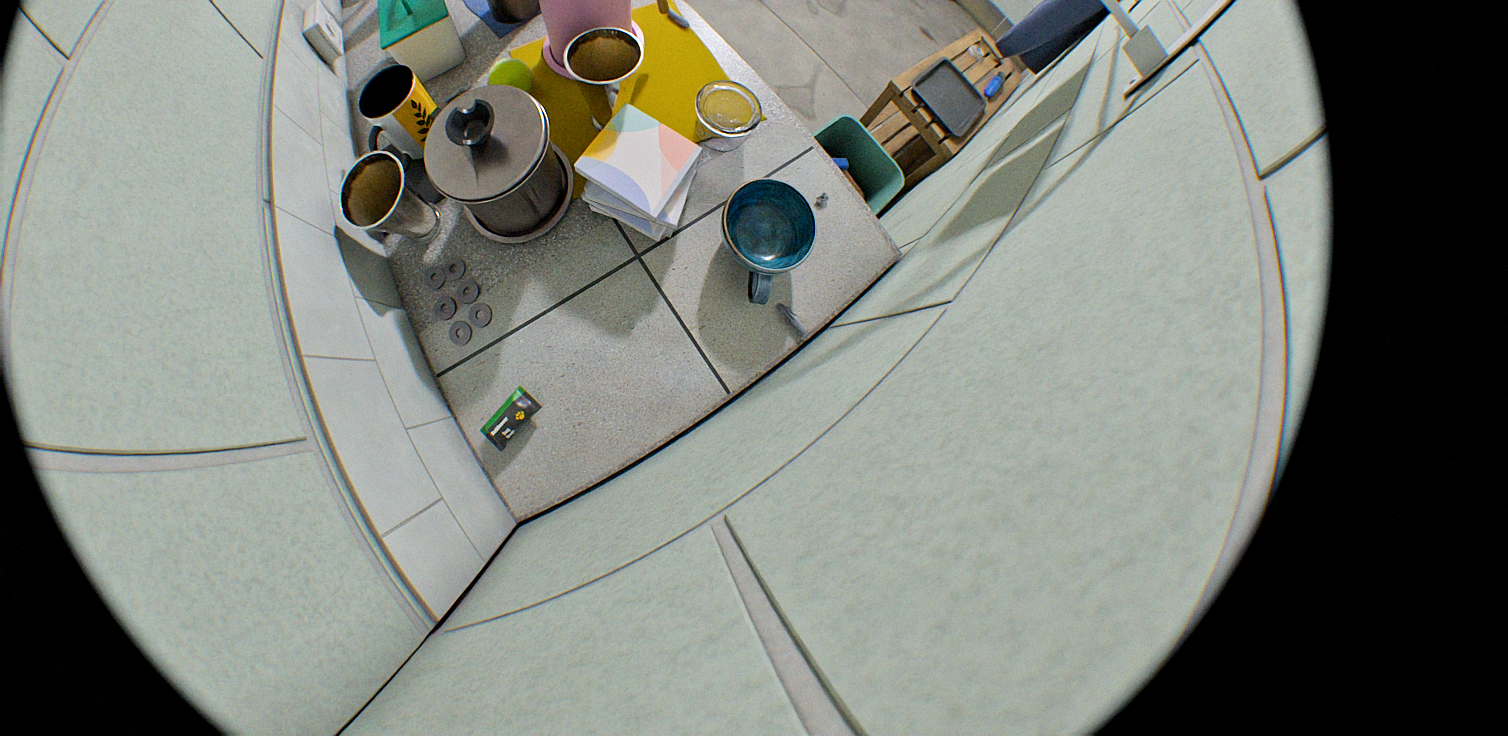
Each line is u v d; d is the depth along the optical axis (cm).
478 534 26.9
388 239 45.1
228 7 21.7
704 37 59.2
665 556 16.2
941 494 9.1
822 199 49.1
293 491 13.1
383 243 44.9
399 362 34.3
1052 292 13.2
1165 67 12.4
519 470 36.6
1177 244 6.0
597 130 51.8
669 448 37.4
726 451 27.4
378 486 20.2
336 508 15.5
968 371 14.5
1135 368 5.4
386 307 37.8
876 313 34.9
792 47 180.2
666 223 41.7
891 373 21.6
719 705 5.1
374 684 6.6
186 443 7.5
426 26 44.9
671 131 42.8
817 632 6.6
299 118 34.0
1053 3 64.7
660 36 58.7
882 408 18.0
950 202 54.0
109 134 6.7
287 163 28.8
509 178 33.8
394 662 9.2
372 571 14.1
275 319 20.3
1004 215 28.2
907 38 192.6
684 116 53.2
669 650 8.6
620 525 23.4
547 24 47.7
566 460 37.4
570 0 41.4
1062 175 22.2
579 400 39.9
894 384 19.4
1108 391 6.0
